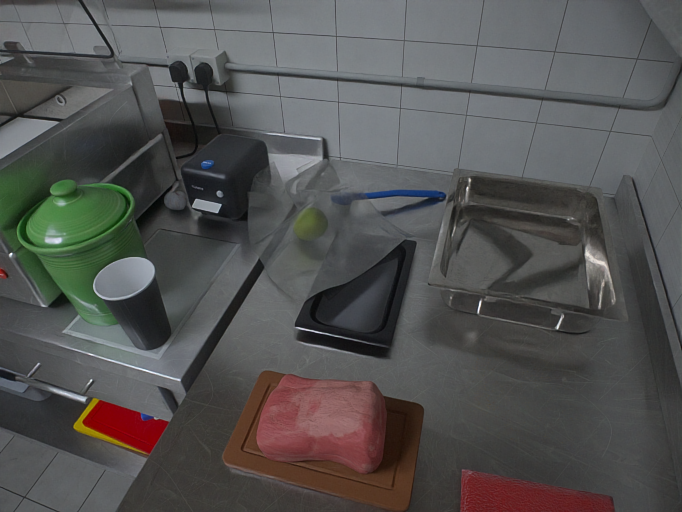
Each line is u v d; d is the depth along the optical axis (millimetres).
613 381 680
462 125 1042
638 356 711
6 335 808
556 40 874
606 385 675
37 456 1541
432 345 742
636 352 717
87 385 839
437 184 1089
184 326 787
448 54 951
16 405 1466
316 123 1151
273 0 985
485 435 625
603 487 567
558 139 996
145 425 1346
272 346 750
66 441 1370
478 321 776
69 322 801
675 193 779
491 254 898
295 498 572
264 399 668
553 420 638
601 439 614
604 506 541
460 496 567
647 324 741
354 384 580
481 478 574
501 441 618
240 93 1160
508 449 610
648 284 765
